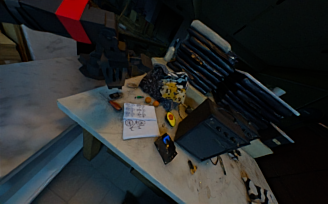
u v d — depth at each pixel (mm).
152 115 502
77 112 329
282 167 697
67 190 622
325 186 517
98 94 427
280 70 3209
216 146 390
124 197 739
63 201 587
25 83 425
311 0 1258
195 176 406
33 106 385
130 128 387
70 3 130
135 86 592
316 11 1323
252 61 4072
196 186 377
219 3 2619
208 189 397
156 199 837
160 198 857
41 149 325
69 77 566
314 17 1400
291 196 587
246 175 610
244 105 772
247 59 4101
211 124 350
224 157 616
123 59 207
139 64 252
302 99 2139
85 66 690
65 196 602
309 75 2348
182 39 4641
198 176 414
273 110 705
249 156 828
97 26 139
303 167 620
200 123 357
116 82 231
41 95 426
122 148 328
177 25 5760
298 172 624
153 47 5598
